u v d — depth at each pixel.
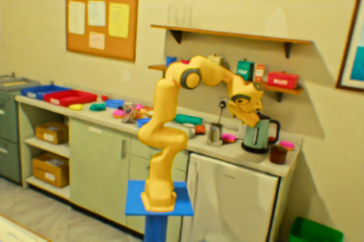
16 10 3.230
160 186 1.604
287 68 2.128
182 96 2.545
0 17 3.359
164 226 1.711
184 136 1.559
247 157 1.890
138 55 2.658
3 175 3.071
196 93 2.482
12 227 1.034
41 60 3.213
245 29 2.203
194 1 2.332
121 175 2.354
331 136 2.089
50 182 2.886
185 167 2.076
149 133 1.564
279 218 2.024
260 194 1.833
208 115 2.456
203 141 2.082
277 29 2.106
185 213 1.570
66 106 2.502
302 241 1.970
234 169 1.877
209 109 2.459
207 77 1.567
